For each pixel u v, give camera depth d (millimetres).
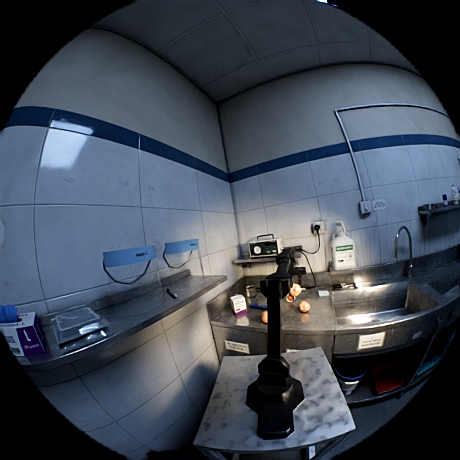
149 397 479
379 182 920
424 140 616
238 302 1000
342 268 984
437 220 648
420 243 757
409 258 777
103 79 465
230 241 1377
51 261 334
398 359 629
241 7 415
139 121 695
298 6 311
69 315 289
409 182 781
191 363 762
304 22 489
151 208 735
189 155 1040
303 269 770
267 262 1404
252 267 1475
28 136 222
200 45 778
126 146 626
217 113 1542
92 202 488
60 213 378
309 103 1110
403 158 780
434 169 610
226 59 962
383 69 625
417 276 709
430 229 697
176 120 958
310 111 1118
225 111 1510
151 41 620
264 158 1360
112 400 335
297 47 794
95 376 336
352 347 570
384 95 739
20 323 122
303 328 709
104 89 486
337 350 607
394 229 883
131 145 651
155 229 741
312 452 238
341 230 1019
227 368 594
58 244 364
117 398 358
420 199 738
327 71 959
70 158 403
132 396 417
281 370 403
